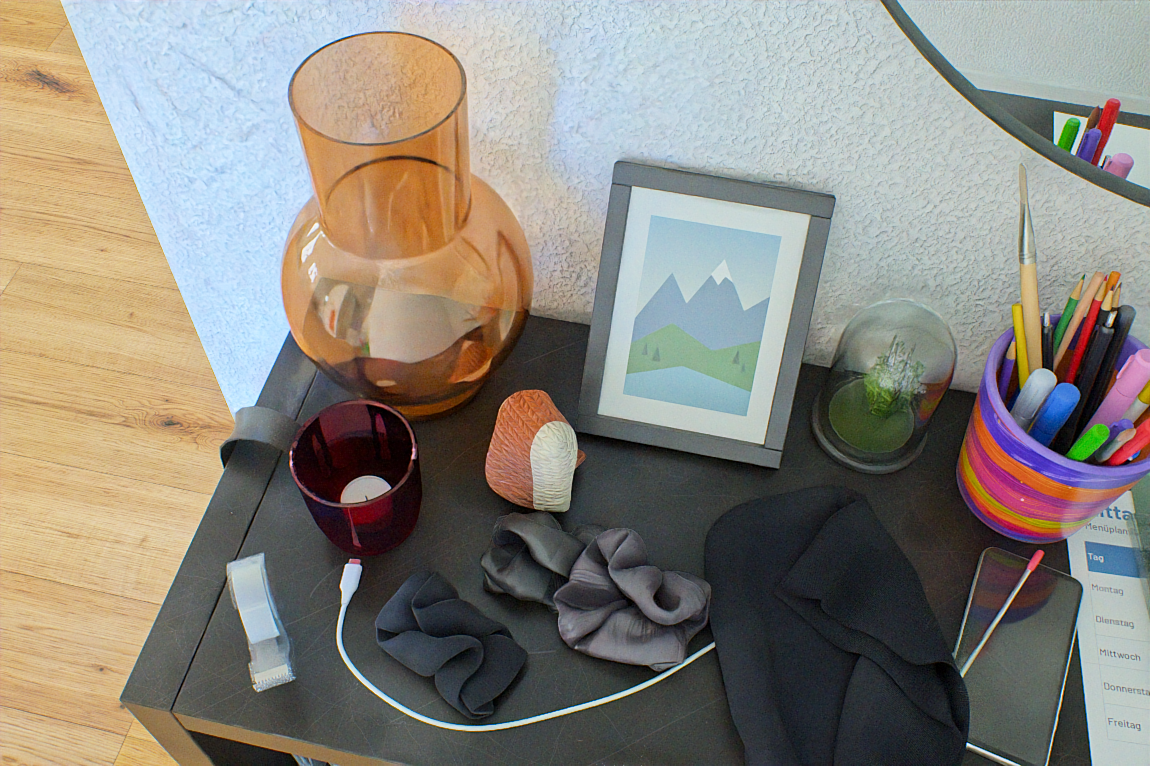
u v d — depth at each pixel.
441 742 0.723
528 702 0.740
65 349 1.869
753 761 0.696
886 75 0.699
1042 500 0.753
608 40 0.723
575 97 0.767
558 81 0.759
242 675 0.747
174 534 1.665
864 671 0.731
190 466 1.736
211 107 0.850
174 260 1.020
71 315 1.913
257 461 0.848
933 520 0.826
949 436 0.871
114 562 1.636
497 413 0.878
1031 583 0.787
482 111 0.796
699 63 0.723
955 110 0.709
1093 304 0.755
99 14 0.797
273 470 0.844
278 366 0.901
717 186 0.784
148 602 1.599
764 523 0.810
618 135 0.787
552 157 0.817
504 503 0.830
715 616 0.754
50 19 2.407
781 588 0.777
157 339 1.885
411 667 0.743
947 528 0.822
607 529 0.790
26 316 1.910
